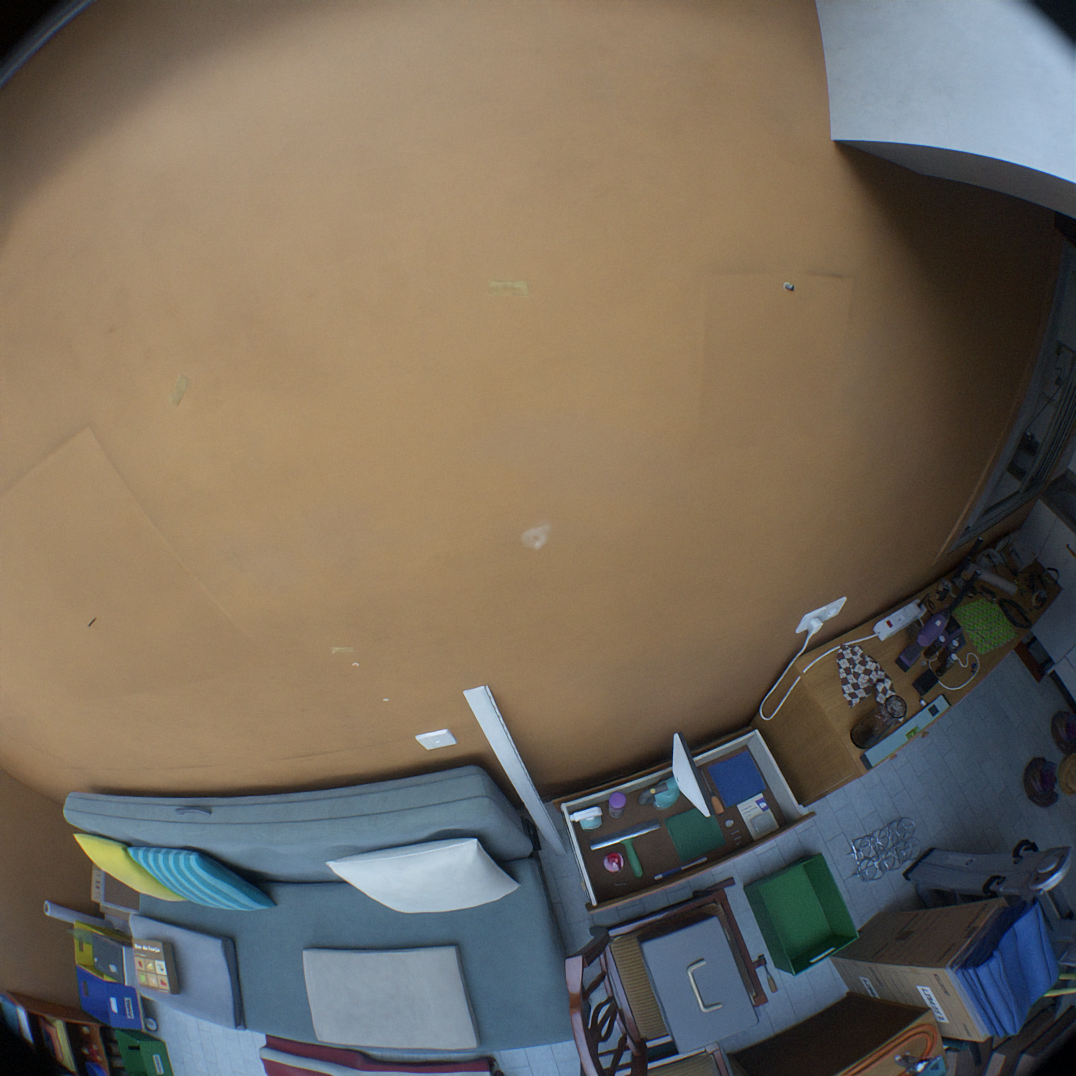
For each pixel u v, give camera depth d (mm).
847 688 1015
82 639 466
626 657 873
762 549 742
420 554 548
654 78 232
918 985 402
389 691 750
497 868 932
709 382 478
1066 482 1263
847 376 515
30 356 207
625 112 256
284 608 549
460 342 383
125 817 748
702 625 870
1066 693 1121
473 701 816
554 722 1016
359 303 331
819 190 322
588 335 408
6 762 690
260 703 692
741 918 1091
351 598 569
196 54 108
